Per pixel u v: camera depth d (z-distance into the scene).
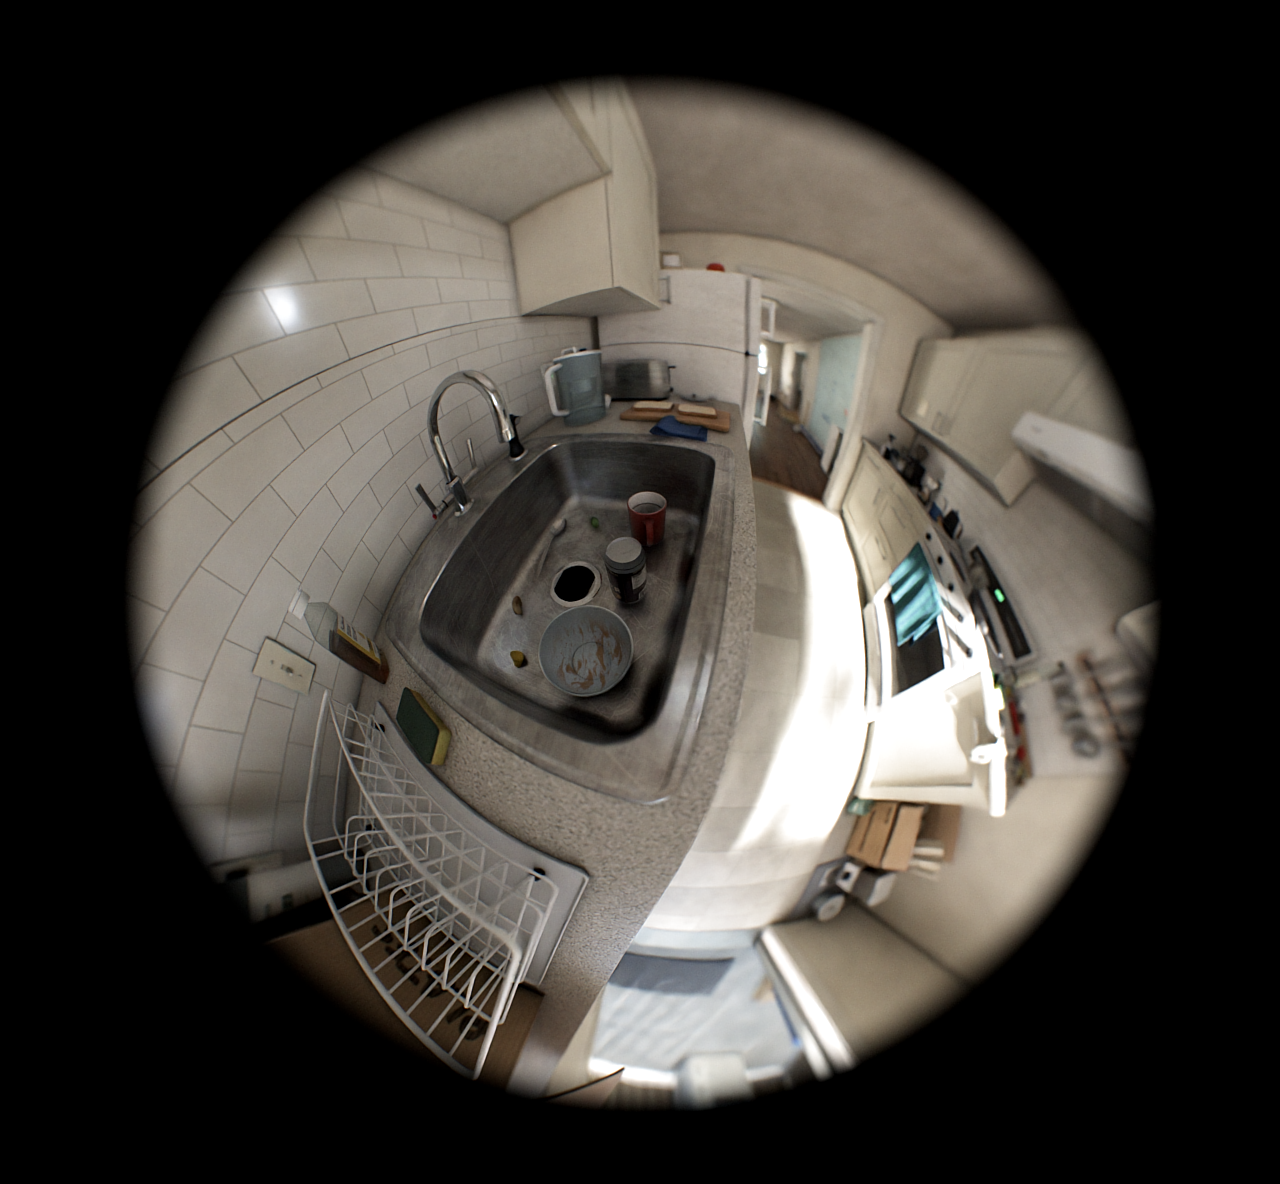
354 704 0.149
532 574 0.546
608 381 0.661
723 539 0.321
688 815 0.154
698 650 0.246
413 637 0.254
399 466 0.232
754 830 0.624
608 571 0.425
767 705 1.011
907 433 0.620
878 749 0.567
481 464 0.485
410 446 0.236
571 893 0.076
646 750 0.195
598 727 0.361
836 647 1.121
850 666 1.041
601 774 0.181
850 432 1.066
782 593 1.336
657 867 0.113
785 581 1.379
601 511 0.647
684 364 0.678
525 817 0.144
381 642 0.246
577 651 0.442
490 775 0.169
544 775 0.179
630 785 0.175
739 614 0.267
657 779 0.178
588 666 0.427
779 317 1.196
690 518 0.611
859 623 1.180
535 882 0.078
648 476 0.565
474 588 0.412
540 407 0.598
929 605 0.449
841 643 1.129
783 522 1.662
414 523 0.336
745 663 0.237
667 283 0.263
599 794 0.171
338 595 0.142
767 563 1.454
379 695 0.189
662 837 0.140
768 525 1.639
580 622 0.440
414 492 0.306
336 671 0.119
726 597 0.279
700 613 0.267
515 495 0.468
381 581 0.266
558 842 0.130
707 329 0.478
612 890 0.088
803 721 0.932
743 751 0.902
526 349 0.368
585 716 0.380
